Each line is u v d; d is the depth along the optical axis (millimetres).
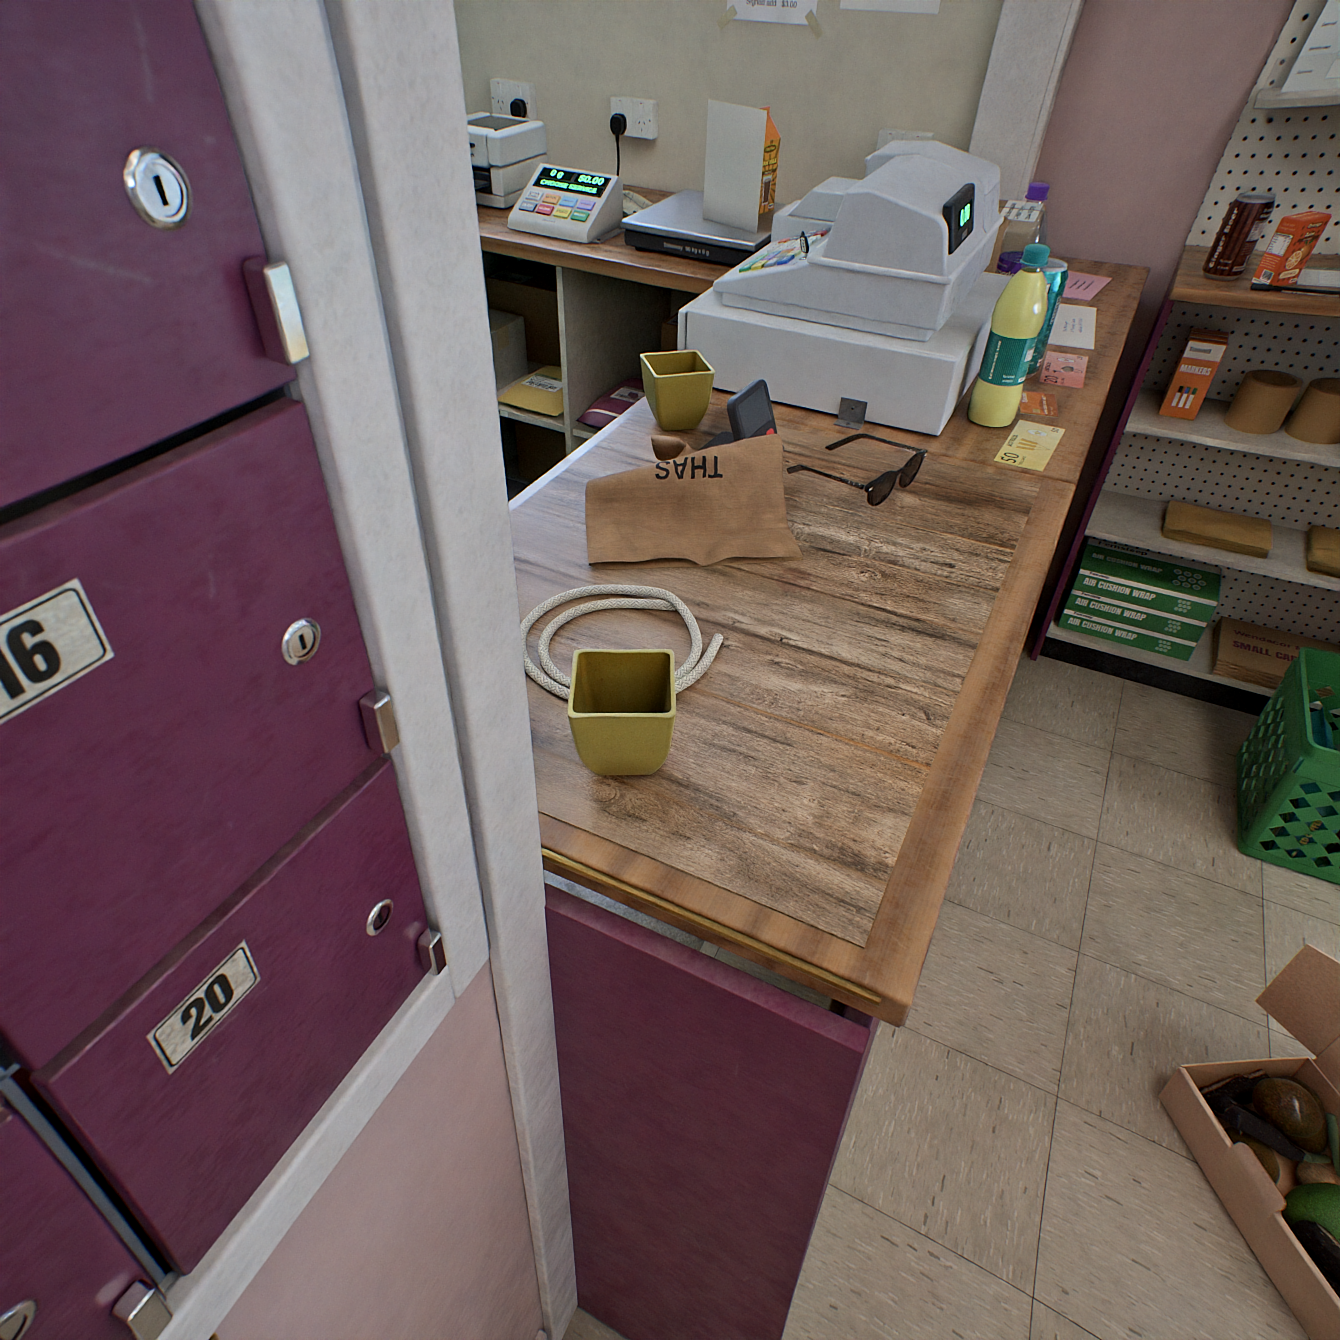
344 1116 552
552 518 1130
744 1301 1013
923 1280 1337
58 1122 542
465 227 410
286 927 456
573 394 2226
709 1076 771
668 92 2267
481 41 2404
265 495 361
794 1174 800
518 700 586
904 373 1299
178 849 378
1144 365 1931
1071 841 1959
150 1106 413
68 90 267
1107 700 2314
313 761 435
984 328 1406
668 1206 965
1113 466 2282
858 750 831
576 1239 1153
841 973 661
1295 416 1955
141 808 355
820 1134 742
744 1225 906
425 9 357
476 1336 974
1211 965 1745
